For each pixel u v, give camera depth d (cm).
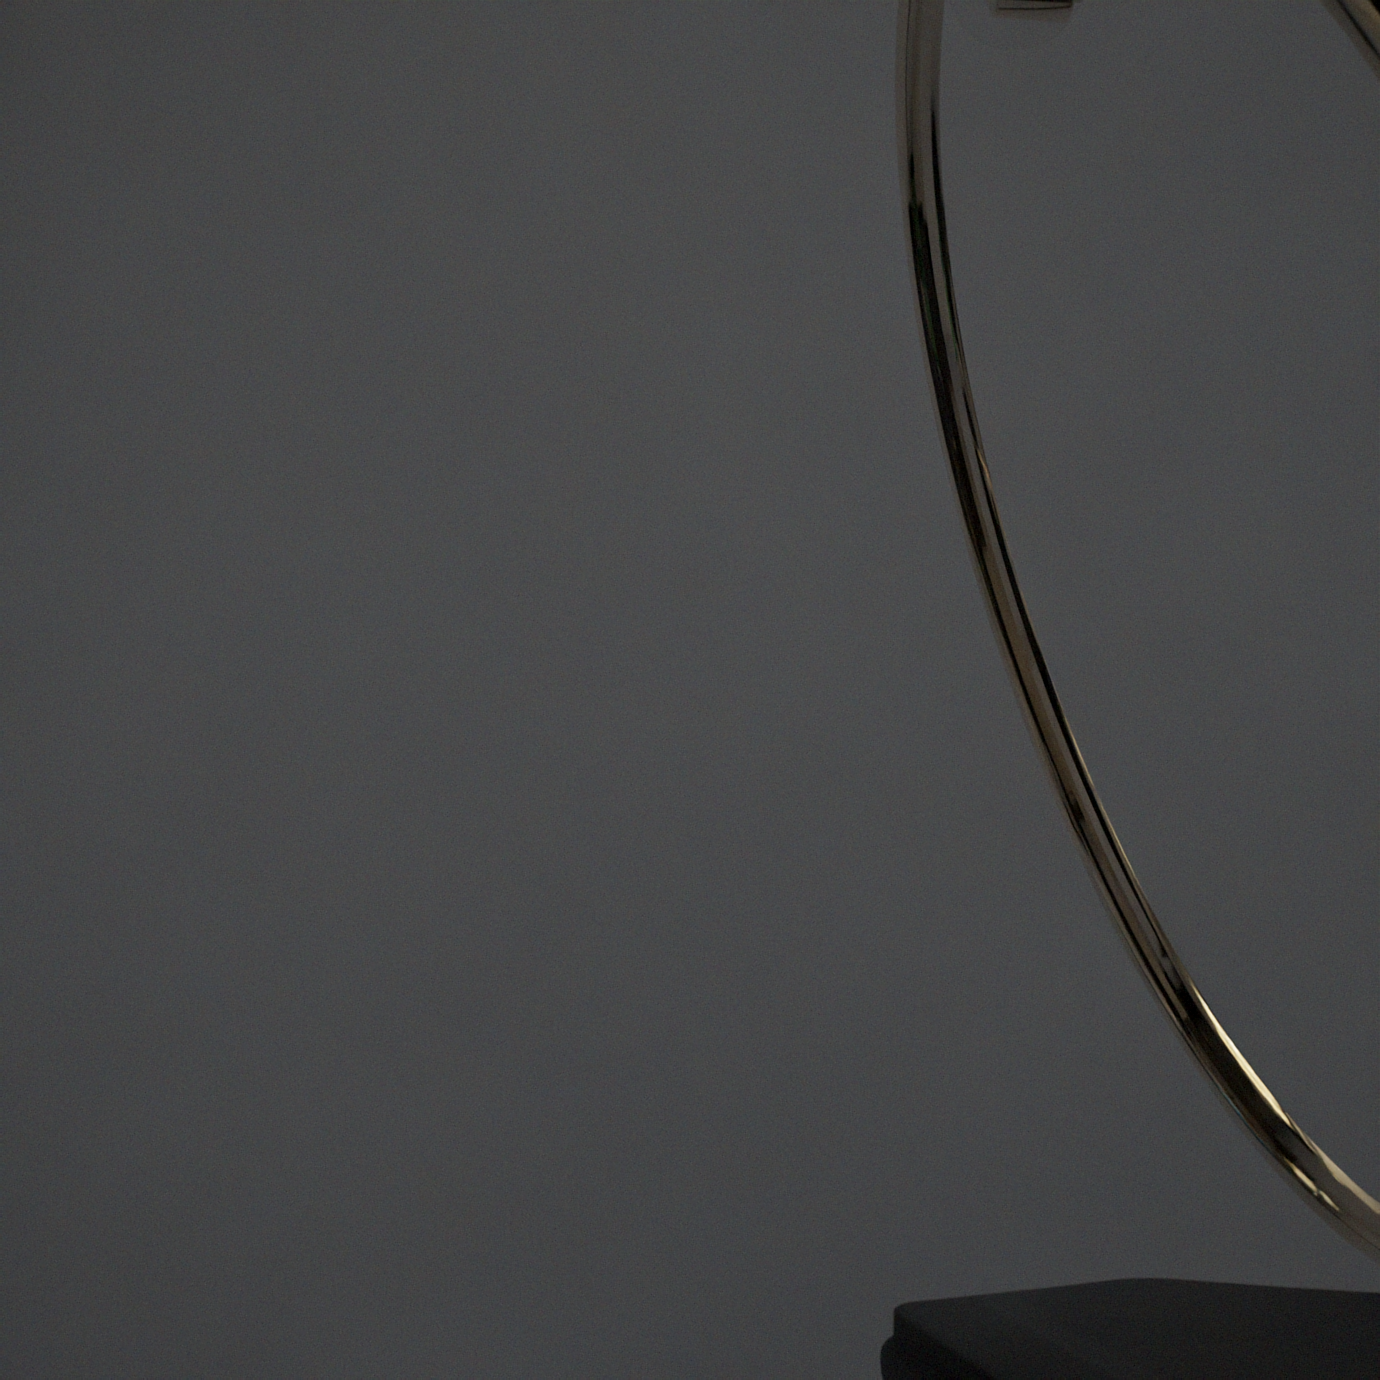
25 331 12.5
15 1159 10.5
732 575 12.9
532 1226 11.0
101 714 11.6
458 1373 10.6
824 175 14.4
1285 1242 11.9
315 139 13.6
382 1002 11.3
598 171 14.0
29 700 11.6
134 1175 10.6
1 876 11.1
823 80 14.8
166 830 11.4
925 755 12.7
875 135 14.7
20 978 10.9
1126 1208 11.7
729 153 14.3
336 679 12.1
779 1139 11.5
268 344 12.9
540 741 12.2
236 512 12.4
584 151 14.0
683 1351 10.9
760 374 13.6
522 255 13.6
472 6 14.4
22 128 13.2
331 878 11.6
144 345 12.7
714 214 14.0
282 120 13.6
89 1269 10.3
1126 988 12.3
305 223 13.3
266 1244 10.6
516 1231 11.0
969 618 13.1
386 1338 10.6
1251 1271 11.7
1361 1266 11.9
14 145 13.1
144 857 11.3
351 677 12.1
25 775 11.4
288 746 11.8
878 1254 11.3
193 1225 10.6
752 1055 11.7
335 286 13.2
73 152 13.2
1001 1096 11.9
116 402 12.5
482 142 13.9
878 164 14.5
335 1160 10.9
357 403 12.8
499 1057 11.3
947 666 13.0
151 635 11.9
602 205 13.9
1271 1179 12.0
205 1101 10.9
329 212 13.4
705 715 12.5
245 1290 10.5
